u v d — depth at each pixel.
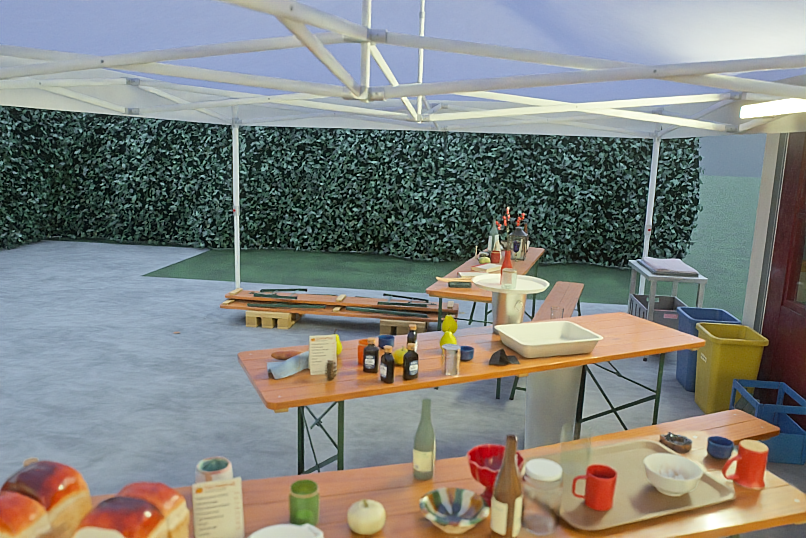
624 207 9.136
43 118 9.632
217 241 9.788
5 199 9.278
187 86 4.285
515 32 4.689
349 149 9.086
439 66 5.233
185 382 4.432
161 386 4.343
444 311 5.745
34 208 9.801
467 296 3.997
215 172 9.714
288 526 1.437
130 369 4.638
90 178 10.196
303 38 1.509
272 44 2.276
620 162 8.935
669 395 4.487
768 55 3.028
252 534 1.475
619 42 3.851
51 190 10.023
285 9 1.303
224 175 9.659
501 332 2.934
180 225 9.999
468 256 9.742
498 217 9.396
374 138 9.080
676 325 5.190
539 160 9.425
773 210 4.193
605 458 1.896
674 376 4.877
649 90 5.079
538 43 4.792
